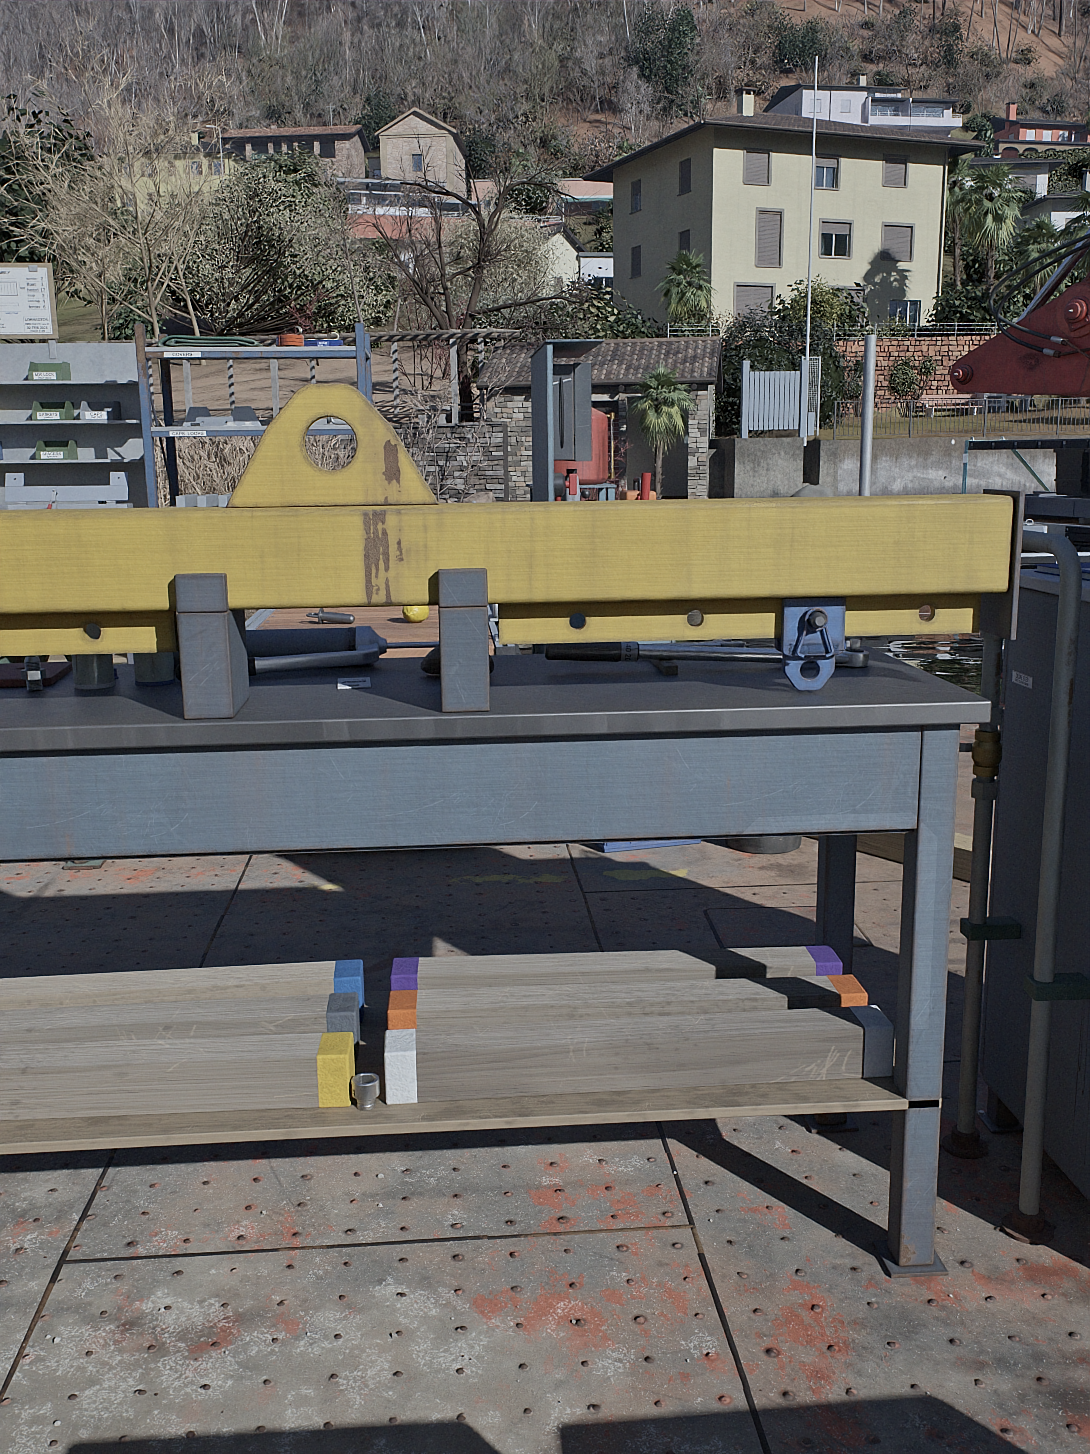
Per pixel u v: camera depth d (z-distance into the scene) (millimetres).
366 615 4233
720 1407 1573
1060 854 1790
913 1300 1763
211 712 1594
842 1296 1773
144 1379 1636
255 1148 2169
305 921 3216
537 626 1664
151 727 1577
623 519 1602
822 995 1929
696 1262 1850
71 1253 1894
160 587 1579
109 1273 1846
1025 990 1851
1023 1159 1892
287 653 1947
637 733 1625
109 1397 1606
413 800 1642
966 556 1642
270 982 2005
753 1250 1875
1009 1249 1872
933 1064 1765
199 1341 1703
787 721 1633
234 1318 1746
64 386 6345
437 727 1603
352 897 3385
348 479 1607
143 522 1562
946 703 1643
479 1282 1812
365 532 1583
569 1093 1796
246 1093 1759
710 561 1621
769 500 1618
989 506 1632
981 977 2071
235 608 1594
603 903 3313
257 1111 1764
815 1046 1816
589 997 1929
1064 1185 2032
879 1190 2022
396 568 1595
